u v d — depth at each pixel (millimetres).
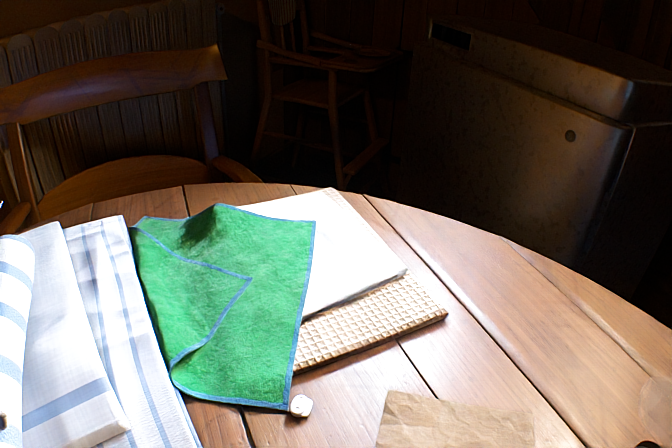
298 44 1997
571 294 470
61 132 973
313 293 434
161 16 1149
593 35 1382
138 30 1091
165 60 821
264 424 323
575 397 347
